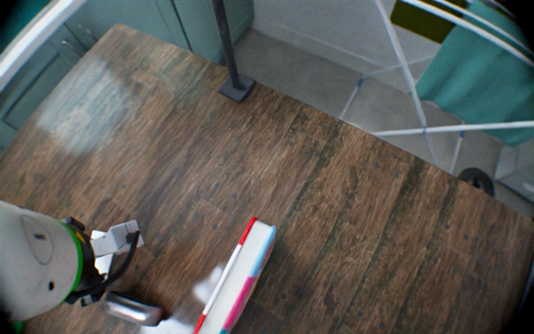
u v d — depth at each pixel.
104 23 0.831
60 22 0.668
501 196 1.286
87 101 0.597
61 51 0.739
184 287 0.441
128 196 0.505
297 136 0.530
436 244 0.440
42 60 0.698
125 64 0.630
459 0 0.780
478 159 1.370
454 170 1.357
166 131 0.552
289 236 0.461
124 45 0.655
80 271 0.254
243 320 0.417
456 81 0.831
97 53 0.653
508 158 1.232
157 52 0.636
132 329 0.419
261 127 0.542
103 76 0.621
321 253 0.448
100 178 0.523
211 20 1.338
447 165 1.370
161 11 1.014
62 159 0.545
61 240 0.221
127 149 0.543
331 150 0.515
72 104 0.598
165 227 0.480
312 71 1.640
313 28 1.532
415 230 0.451
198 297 0.434
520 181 1.172
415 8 0.904
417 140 1.433
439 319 0.395
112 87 0.606
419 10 0.901
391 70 1.473
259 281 0.438
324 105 1.546
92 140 0.557
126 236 0.328
